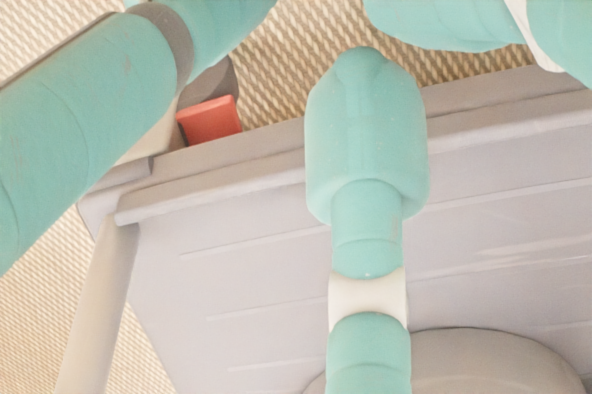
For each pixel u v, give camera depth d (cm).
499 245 31.2
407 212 11.0
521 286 32.9
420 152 10.2
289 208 32.4
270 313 38.7
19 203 5.8
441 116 26.5
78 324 30.7
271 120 46.7
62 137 6.1
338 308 10.1
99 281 31.9
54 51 6.8
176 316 40.5
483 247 31.6
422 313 36.1
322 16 39.9
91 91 6.5
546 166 27.1
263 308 38.4
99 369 29.5
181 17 8.0
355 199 10.1
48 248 61.7
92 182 6.9
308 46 41.7
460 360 34.7
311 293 36.7
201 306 39.4
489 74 26.7
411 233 31.9
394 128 10.0
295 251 34.5
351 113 10.2
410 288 34.8
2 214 5.6
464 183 29.0
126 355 72.6
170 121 37.2
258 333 40.3
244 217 33.4
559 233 29.7
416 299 35.4
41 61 6.6
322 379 41.4
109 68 6.7
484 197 29.2
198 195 30.8
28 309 69.5
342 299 10.1
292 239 33.9
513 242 30.8
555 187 27.8
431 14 7.9
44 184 6.0
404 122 10.1
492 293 33.8
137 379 75.8
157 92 7.4
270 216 33.0
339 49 41.4
